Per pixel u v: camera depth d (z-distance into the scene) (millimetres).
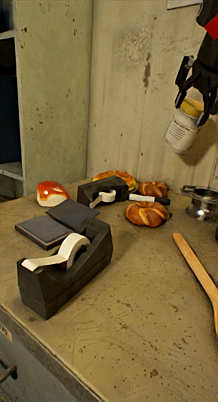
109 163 906
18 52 599
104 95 847
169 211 602
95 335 242
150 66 723
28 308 266
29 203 565
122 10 733
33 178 741
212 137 667
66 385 217
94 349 227
